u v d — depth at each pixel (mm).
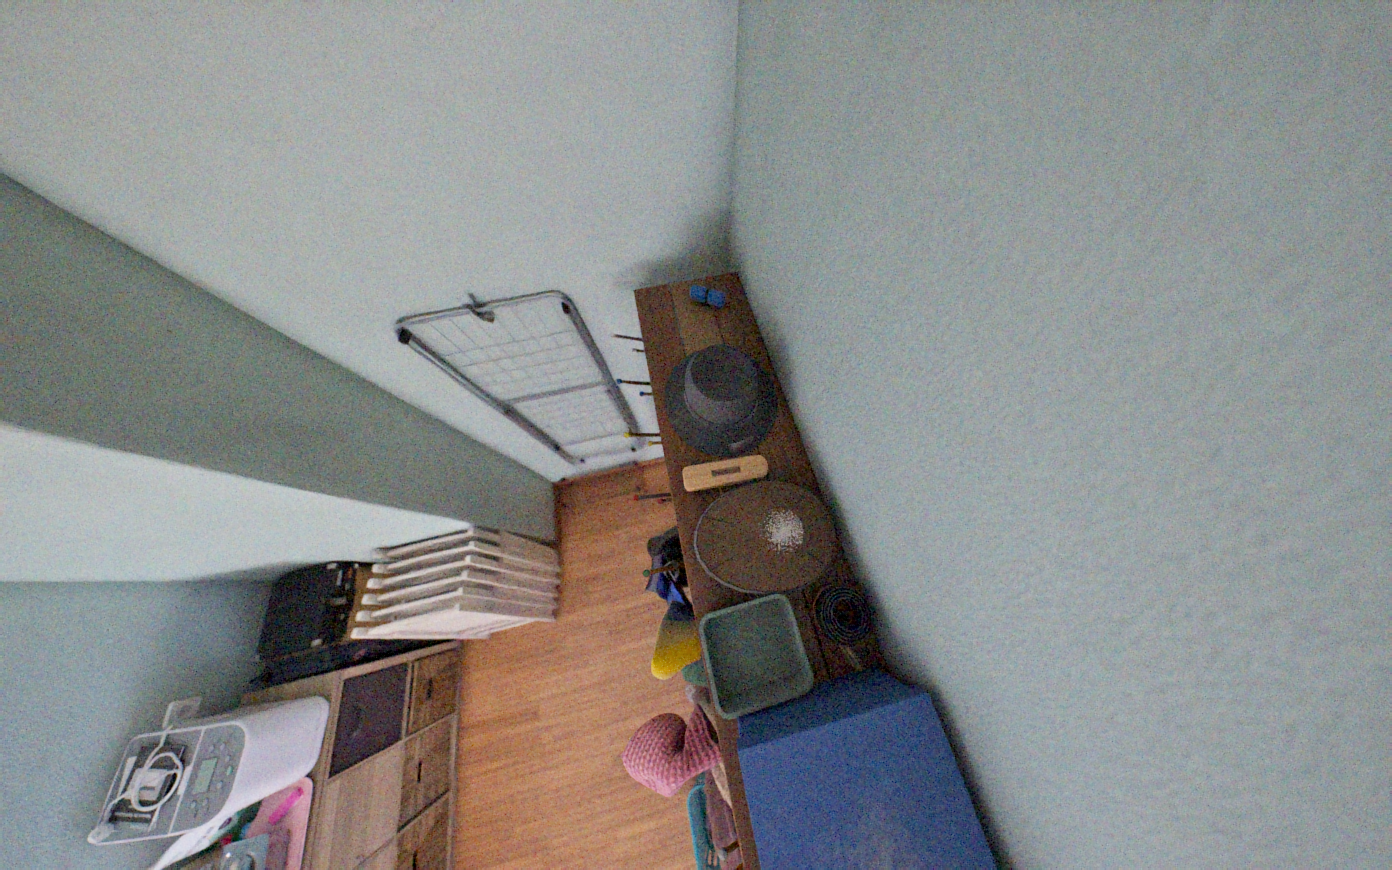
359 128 565
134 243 617
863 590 577
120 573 1012
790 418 739
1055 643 251
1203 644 170
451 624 1564
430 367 1107
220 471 691
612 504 2364
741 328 849
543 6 499
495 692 1899
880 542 483
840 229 410
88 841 893
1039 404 227
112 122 481
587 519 2319
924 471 357
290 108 522
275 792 1152
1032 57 187
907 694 417
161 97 474
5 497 580
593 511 2343
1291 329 126
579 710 1865
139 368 604
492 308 930
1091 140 171
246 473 732
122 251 609
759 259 731
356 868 1214
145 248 629
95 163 512
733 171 773
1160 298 160
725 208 864
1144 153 154
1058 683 256
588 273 938
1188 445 161
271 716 1094
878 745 388
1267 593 145
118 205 564
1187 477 164
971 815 361
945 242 271
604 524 2305
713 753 543
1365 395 114
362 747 1346
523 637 2017
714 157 749
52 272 524
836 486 594
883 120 305
